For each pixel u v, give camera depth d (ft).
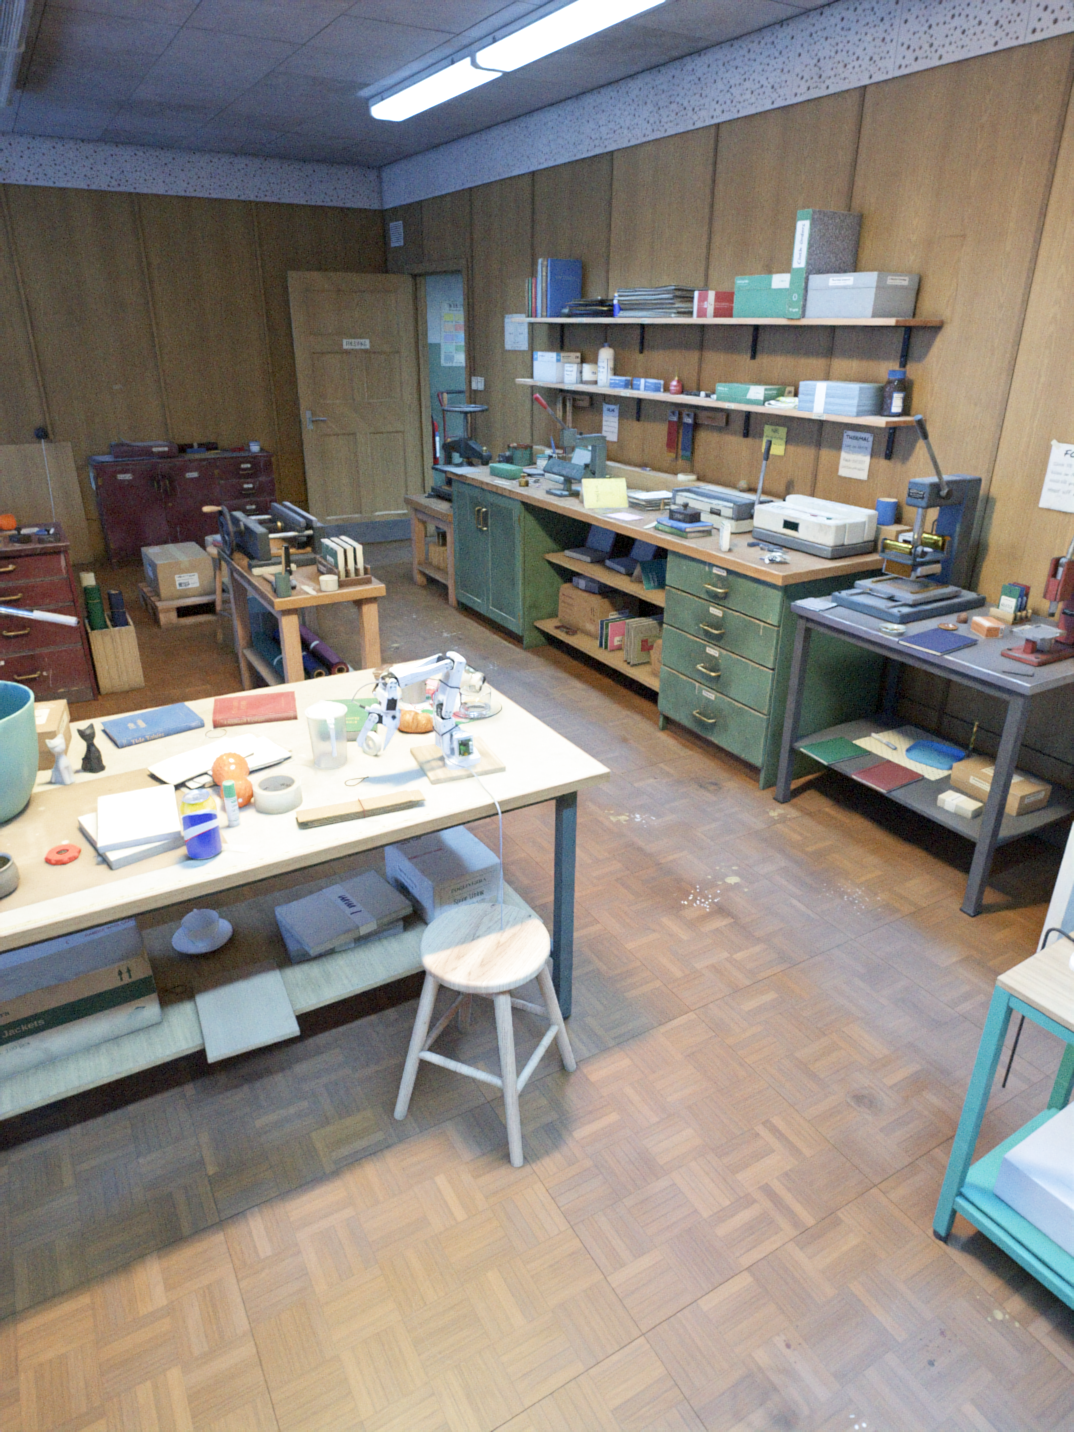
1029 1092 7.210
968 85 9.841
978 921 9.277
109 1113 6.948
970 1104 5.570
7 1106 6.112
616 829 10.906
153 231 21.080
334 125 18.185
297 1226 6.094
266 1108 7.003
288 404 23.950
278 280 22.786
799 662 10.755
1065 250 9.315
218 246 21.856
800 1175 6.490
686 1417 5.048
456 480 17.767
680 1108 7.036
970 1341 5.439
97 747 6.744
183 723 7.441
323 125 18.194
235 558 13.436
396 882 8.400
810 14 11.319
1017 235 9.703
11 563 13.183
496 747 7.235
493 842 10.611
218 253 21.908
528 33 11.582
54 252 20.272
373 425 23.622
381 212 23.455
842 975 8.490
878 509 11.495
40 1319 5.514
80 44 12.948
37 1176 6.433
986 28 9.521
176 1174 6.456
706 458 14.648
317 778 6.720
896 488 11.642
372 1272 5.803
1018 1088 7.248
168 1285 5.714
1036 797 9.632
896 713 12.097
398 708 6.526
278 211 22.248
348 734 7.291
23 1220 6.118
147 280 21.328
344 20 11.810
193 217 21.386
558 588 16.773
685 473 14.867
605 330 16.274
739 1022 7.908
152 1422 5.004
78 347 21.129
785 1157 6.629
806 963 8.646
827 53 11.219
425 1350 5.366
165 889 5.397
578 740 13.221
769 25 11.987
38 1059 6.417
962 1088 7.243
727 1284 5.750
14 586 13.306
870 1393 5.169
